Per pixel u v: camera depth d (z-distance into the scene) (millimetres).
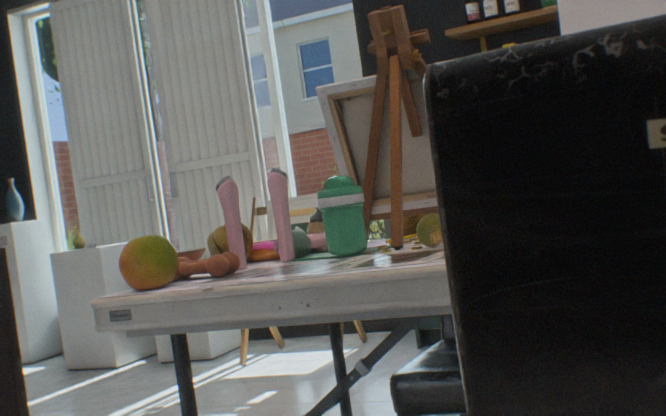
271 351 5115
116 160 6075
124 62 5980
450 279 768
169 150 5862
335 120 1853
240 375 4504
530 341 749
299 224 4929
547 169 712
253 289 1314
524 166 720
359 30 5203
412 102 1766
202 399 4045
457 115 736
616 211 695
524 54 713
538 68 703
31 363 5993
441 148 748
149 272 1445
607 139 688
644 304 701
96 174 6140
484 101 724
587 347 729
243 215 5659
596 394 735
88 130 6140
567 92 695
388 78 1776
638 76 671
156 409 3971
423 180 1860
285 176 1684
